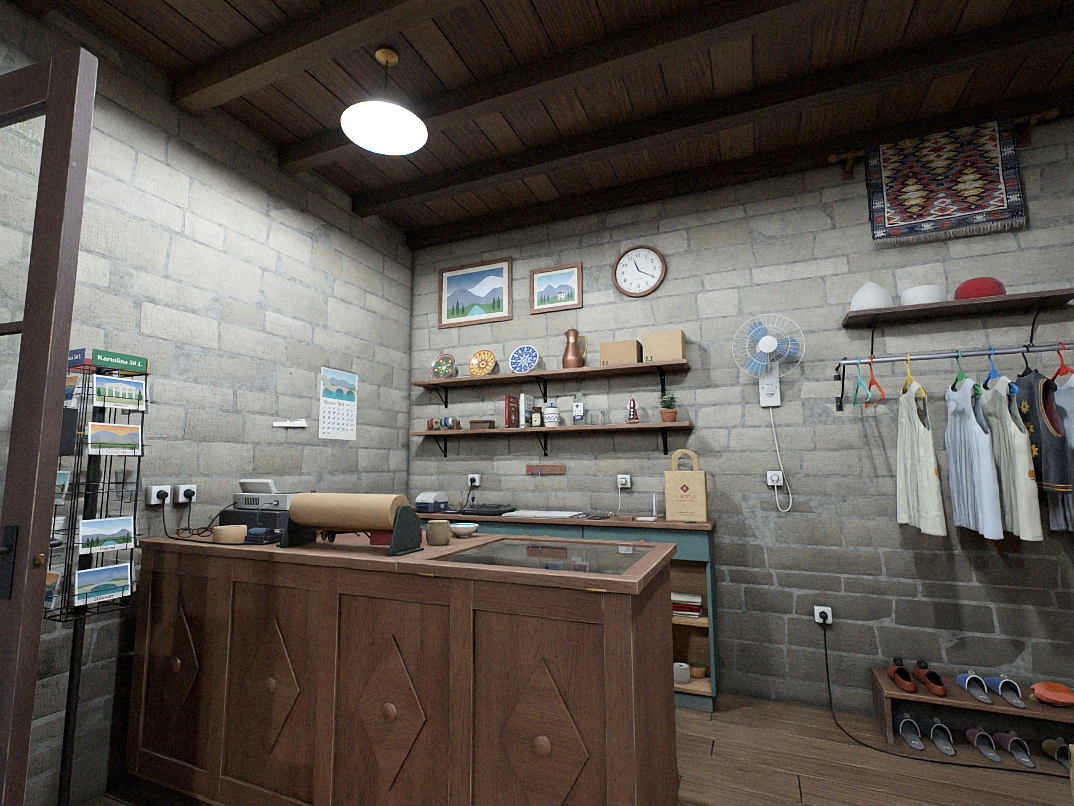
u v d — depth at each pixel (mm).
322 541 1908
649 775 1326
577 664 1292
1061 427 1998
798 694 2626
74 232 1189
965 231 2552
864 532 2588
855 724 2416
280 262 2785
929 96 2443
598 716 1259
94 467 1708
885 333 2642
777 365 2802
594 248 3321
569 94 2417
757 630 2728
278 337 2747
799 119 2601
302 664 1635
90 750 1898
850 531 2612
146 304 2151
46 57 1883
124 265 2086
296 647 1652
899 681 2282
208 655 1803
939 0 1936
